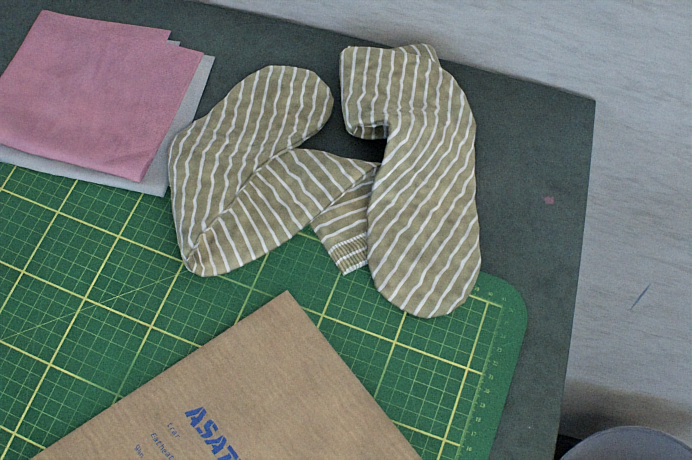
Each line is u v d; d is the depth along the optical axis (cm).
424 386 51.6
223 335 51.9
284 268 55.0
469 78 64.7
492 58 64.7
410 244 55.1
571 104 64.2
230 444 48.5
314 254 55.7
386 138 61.2
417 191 57.4
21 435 48.0
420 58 61.8
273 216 56.0
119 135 58.4
